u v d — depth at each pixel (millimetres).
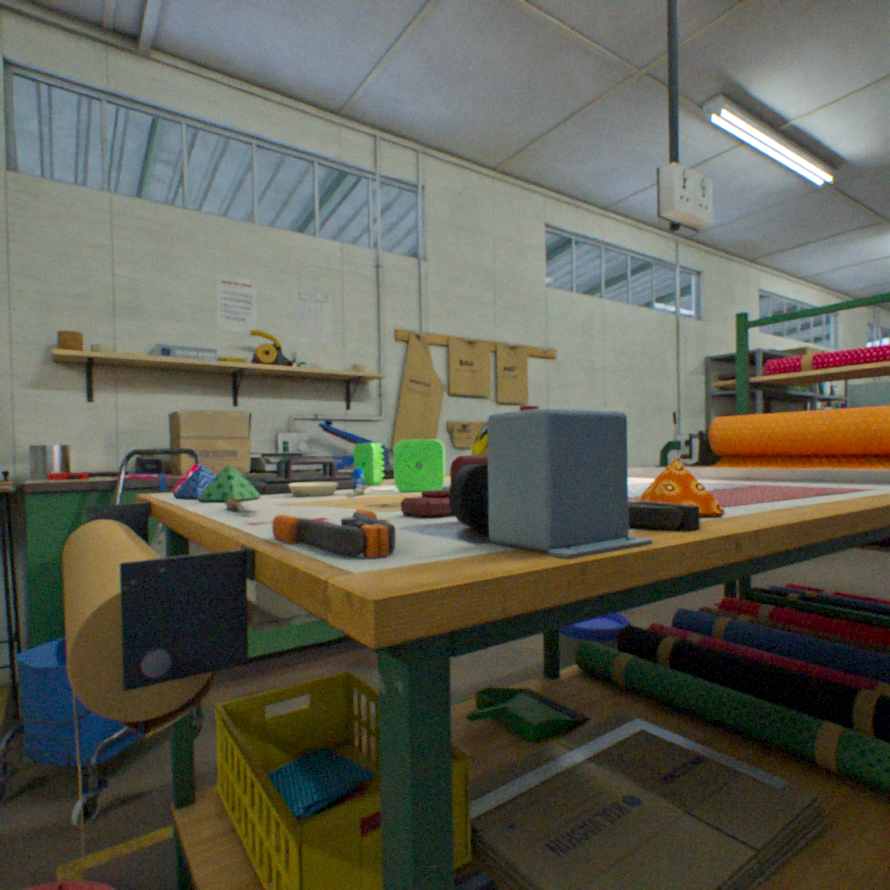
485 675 2413
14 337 2423
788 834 1025
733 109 3213
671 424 5182
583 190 4269
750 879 931
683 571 464
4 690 2349
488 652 2690
